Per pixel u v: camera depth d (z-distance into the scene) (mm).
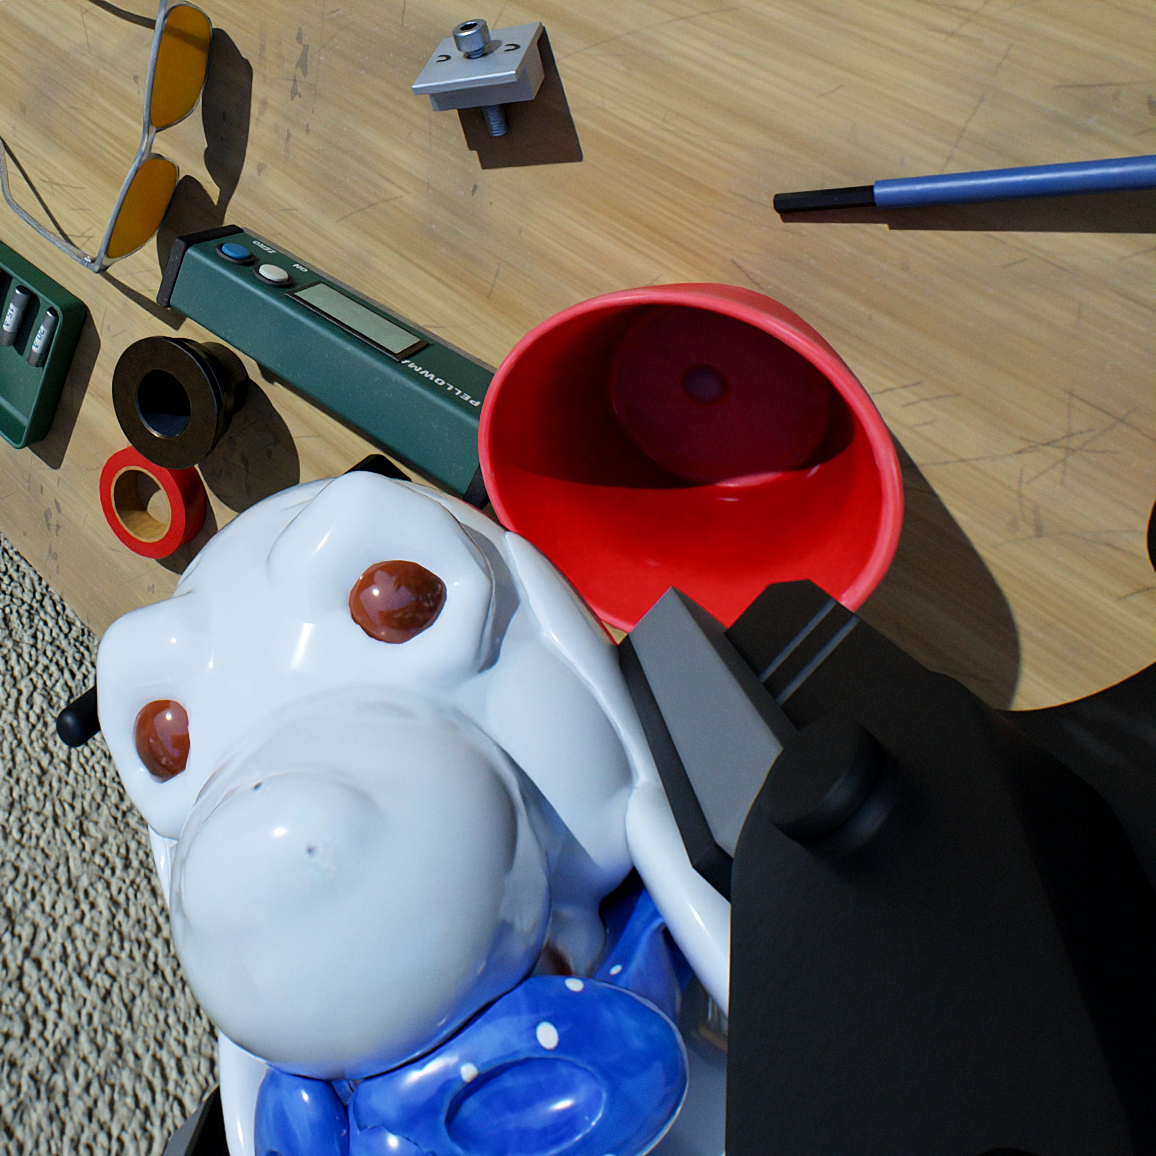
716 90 333
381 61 407
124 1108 406
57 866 481
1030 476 294
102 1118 400
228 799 57
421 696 64
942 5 293
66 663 586
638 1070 51
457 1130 52
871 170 309
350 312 393
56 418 558
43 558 581
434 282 405
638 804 62
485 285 392
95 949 454
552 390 325
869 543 243
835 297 319
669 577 296
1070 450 288
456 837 54
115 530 513
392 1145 52
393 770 56
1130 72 270
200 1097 419
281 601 71
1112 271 278
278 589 71
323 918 51
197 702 71
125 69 494
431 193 401
